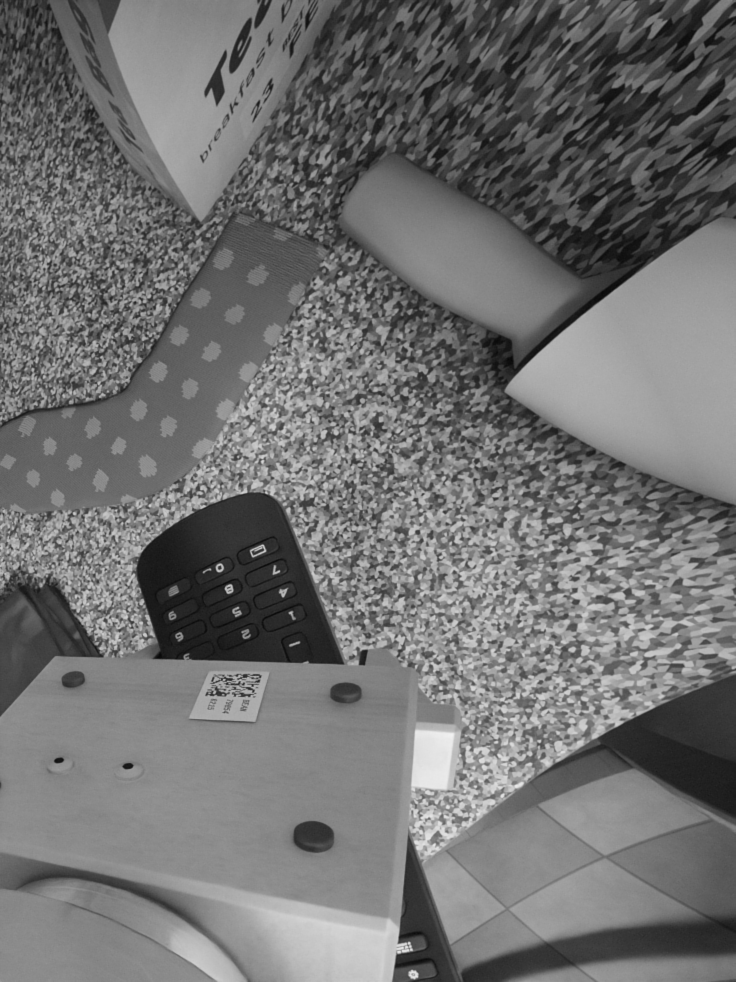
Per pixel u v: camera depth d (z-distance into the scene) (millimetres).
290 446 384
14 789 137
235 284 383
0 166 468
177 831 116
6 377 487
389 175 320
